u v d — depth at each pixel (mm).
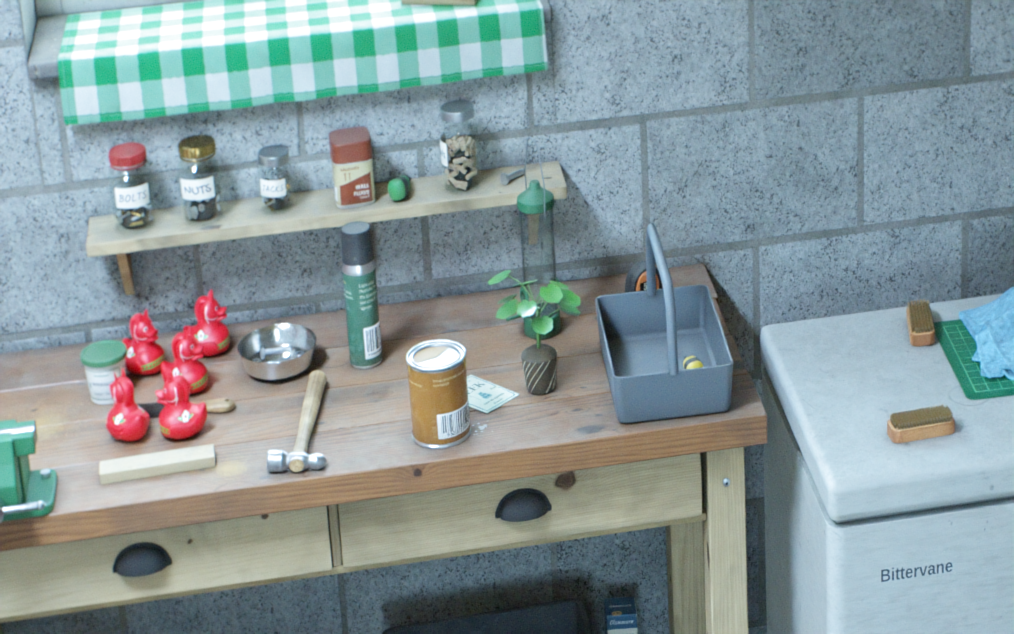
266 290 4533
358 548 4126
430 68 4407
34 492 3969
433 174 4519
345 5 4483
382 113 4460
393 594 4797
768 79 4582
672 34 4516
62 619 4680
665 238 4651
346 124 4454
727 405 4132
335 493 4023
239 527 4071
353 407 4217
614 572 4875
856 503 4002
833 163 4667
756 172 4642
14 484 3855
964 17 4617
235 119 4410
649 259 4332
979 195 4748
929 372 4313
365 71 4385
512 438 4093
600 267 4647
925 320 4415
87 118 4319
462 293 4611
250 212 4402
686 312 4392
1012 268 4815
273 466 4010
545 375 4208
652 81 4539
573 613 4670
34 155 4363
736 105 4589
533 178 4483
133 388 4140
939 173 4716
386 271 4566
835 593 4065
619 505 4193
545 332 4143
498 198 4427
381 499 4103
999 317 4321
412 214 4405
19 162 4362
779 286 4732
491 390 4242
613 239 4633
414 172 4511
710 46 4538
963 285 4809
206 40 4344
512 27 4412
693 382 4102
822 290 4752
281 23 4410
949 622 4120
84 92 4302
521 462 4069
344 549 4121
